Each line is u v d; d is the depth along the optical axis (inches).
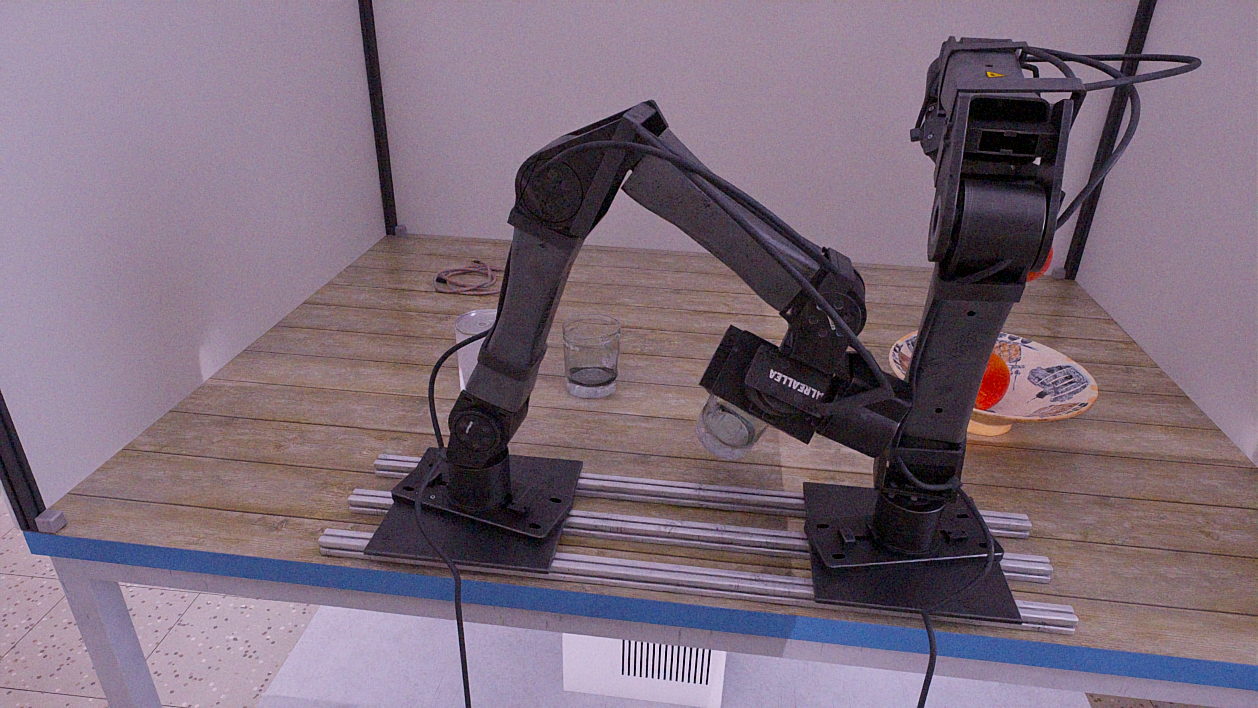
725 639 32.18
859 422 27.60
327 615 59.82
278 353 48.65
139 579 34.86
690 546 33.87
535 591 31.75
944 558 31.62
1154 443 42.04
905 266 64.54
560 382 46.31
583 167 25.49
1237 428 42.06
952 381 27.99
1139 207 53.80
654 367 48.21
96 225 36.66
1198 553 34.37
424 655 56.72
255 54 47.74
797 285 25.90
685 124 61.81
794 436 31.70
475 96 62.84
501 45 60.86
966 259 23.65
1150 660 29.51
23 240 32.89
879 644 30.78
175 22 40.75
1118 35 55.47
